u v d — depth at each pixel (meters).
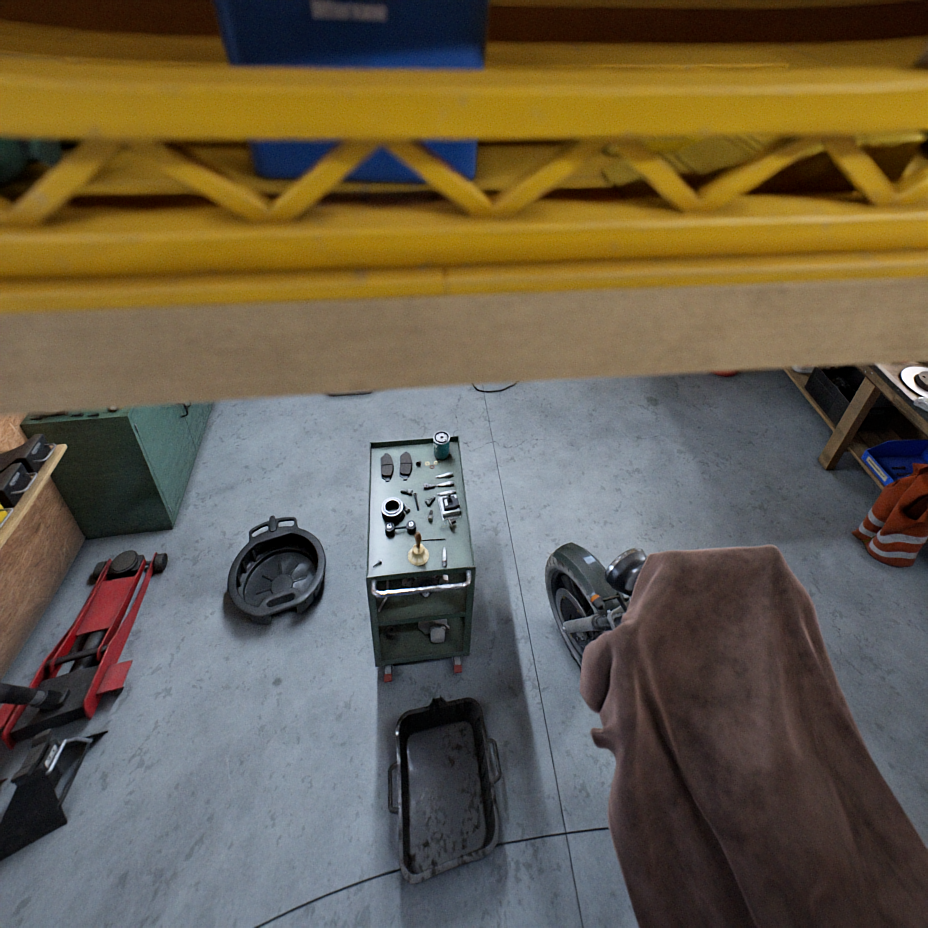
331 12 0.853
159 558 3.120
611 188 1.041
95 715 2.701
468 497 3.566
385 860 2.368
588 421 4.094
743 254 0.866
